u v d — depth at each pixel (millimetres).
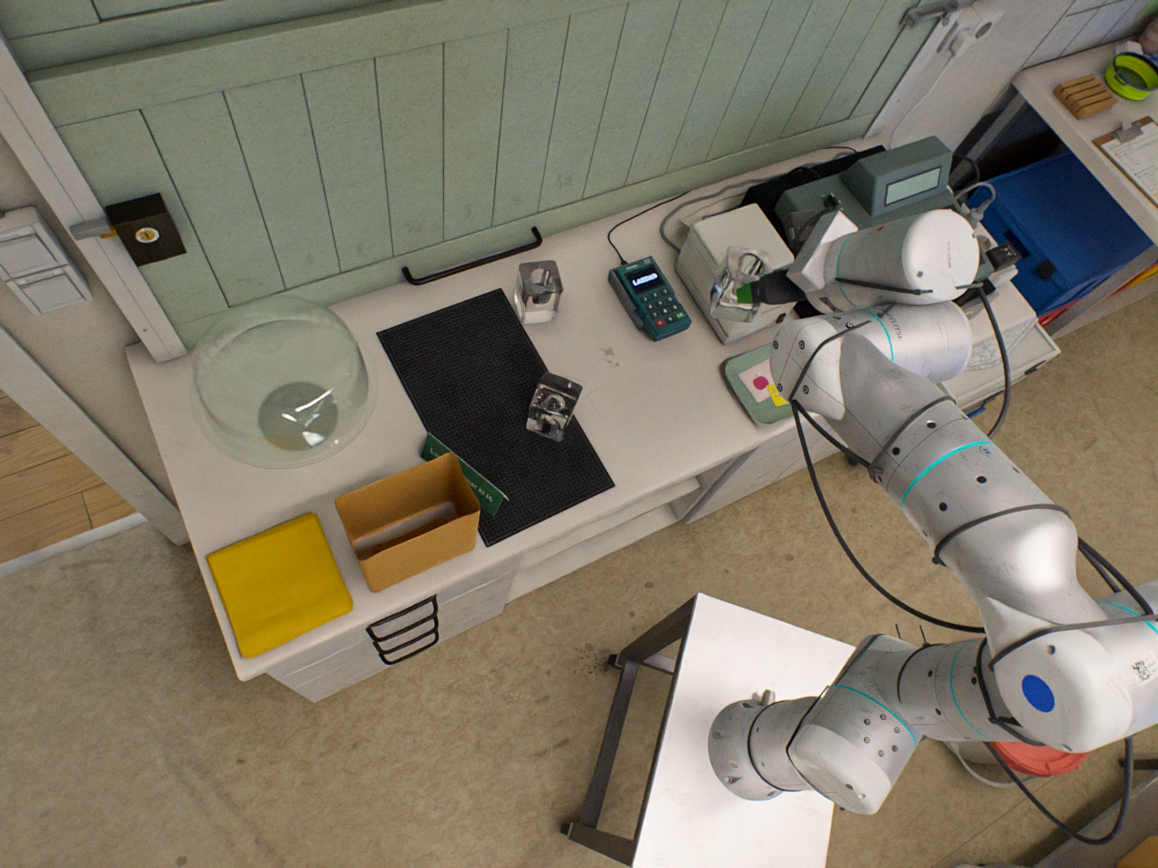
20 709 1828
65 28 792
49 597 1936
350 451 1270
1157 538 2520
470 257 1448
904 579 2320
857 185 1441
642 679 2080
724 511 2320
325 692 1780
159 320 1191
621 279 1451
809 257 933
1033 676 610
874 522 2383
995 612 642
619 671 2079
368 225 1242
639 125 1348
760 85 1414
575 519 1283
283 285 1273
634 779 1974
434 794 1890
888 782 912
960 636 2273
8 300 1094
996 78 1941
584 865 1877
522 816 1900
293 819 1822
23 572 1951
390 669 1991
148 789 1802
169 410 1251
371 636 1392
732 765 1232
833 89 1541
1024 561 632
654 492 1347
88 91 837
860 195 1444
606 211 1531
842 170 1572
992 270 1479
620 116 1302
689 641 1359
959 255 820
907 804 2054
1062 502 2520
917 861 1999
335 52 937
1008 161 2492
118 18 810
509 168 1284
